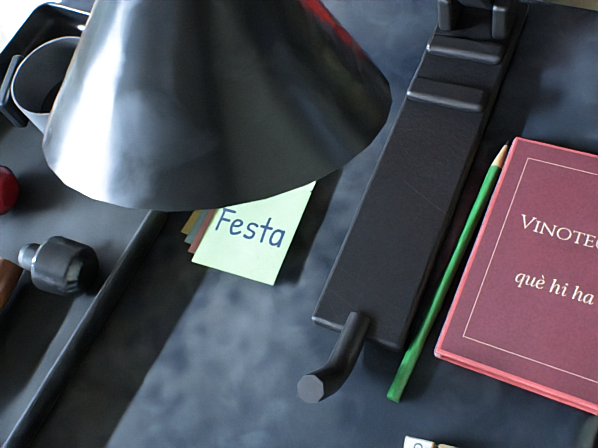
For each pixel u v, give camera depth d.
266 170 0.210
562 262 0.369
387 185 0.414
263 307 0.410
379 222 0.405
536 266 0.372
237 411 0.385
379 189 0.414
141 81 0.209
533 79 0.437
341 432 0.367
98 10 0.221
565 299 0.361
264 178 0.209
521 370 0.350
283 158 0.211
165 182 0.209
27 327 0.436
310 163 0.214
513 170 0.400
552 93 0.429
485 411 0.356
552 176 0.393
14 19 0.884
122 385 0.408
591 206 0.380
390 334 0.374
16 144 0.508
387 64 0.468
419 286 0.382
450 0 0.430
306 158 0.214
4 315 0.444
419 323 0.379
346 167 0.439
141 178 0.211
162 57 0.206
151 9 0.206
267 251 0.419
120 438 0.393
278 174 0.211
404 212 0.404
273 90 0.210
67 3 0.569
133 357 0.414
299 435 0.372
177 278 0.431
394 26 0.481
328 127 0.218
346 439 0.365
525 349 0.354
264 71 0.209
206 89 0.206
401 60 0.467
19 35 0.535
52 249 0.418
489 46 0.432
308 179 0.213
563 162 0.395
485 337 0.361
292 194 0.433
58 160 0.230
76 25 0.547
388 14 0.487
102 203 0.466
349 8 0.498
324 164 0.216
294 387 0.384
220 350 0.404
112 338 0.423
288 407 0.380
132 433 0.393
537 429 0.347
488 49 0.432
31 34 0.544
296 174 0.212
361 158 0.440
